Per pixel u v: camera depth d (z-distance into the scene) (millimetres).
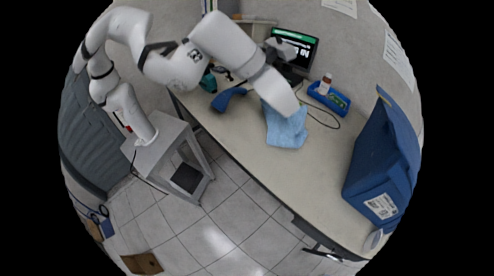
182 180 930
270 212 974
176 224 863
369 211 163
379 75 301
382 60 235
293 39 516
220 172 1245
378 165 135
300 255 647
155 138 522
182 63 171
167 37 678
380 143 159
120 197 907
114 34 89
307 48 493
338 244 162
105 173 824
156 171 458
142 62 140
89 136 547
